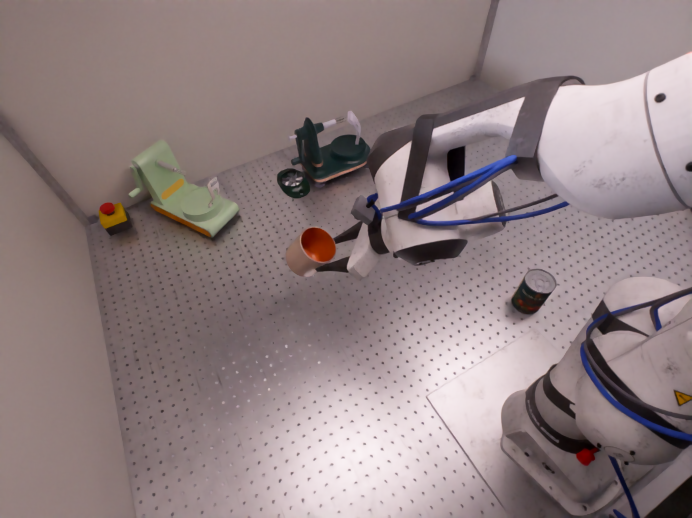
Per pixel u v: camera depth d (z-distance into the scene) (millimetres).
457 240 463
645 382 396
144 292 1004
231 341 902
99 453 675
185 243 1102
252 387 831
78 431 645
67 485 557
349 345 878
